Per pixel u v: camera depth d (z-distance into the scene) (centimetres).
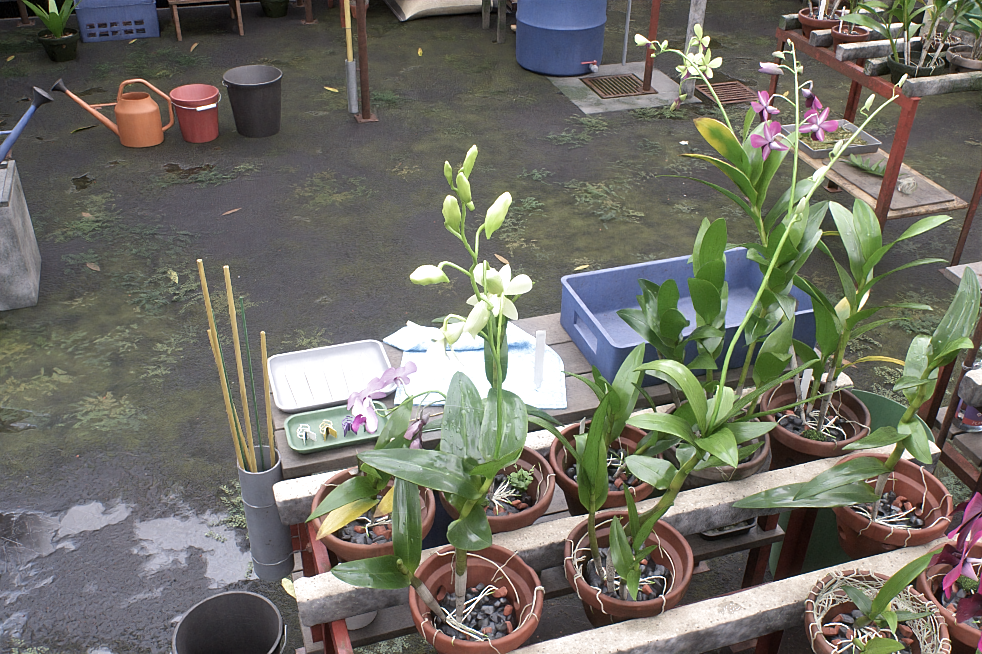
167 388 298.5
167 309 335.0
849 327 158.0
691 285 146.0
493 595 134.0
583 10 517.6
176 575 237.2
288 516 148.5
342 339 322.4
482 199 410.5
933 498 148.8
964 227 355.0
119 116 439.8
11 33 580.0
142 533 248.4
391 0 641.0
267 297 342.9
